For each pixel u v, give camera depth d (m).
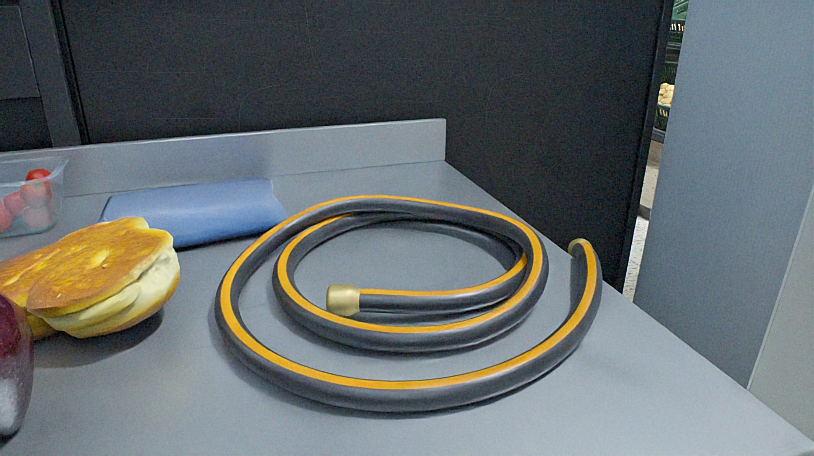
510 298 0.381
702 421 0.295
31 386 0.282
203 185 0.630
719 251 0.813
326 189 0.654
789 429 0.287
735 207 0.775
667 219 0.911
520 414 0.303
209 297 0.420
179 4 0.622
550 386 0.325
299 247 0.469
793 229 0.690
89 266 0.351
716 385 0.323
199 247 0.503
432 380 0.304
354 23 0.694
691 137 0.838
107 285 0.329
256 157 0.684
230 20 0.647
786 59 0.668
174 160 0.654
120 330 0.349
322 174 0.708
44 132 0.628
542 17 0.771
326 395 0.301
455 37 0.743
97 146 0.620
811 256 0.714
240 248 0.501
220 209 0.523
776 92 0.689
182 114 0.671
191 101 0.669
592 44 0.813
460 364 0.345
